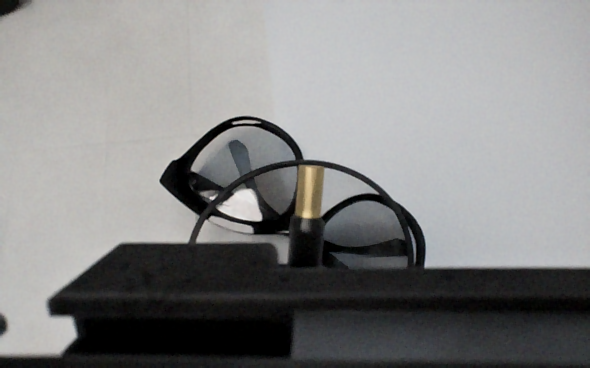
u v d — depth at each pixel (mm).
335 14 212
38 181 174
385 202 157
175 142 182
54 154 178
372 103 194
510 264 170
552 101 198
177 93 191
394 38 208
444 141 188
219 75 196
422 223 174
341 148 185
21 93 188
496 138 190
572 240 174
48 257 163
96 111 186
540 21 215
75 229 167
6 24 201
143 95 190
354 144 186
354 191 178
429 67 203
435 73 201
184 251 53
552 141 191
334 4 214
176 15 207
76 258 163
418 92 197
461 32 211
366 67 201
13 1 199
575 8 219
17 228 166
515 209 178
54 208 170
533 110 196
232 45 202
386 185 180
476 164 185
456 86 199
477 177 183
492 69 204
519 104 197
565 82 203
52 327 154
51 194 172
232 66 198
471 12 216
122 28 203
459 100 197
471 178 182
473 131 191
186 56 199
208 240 168
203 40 202
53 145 180
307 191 82
